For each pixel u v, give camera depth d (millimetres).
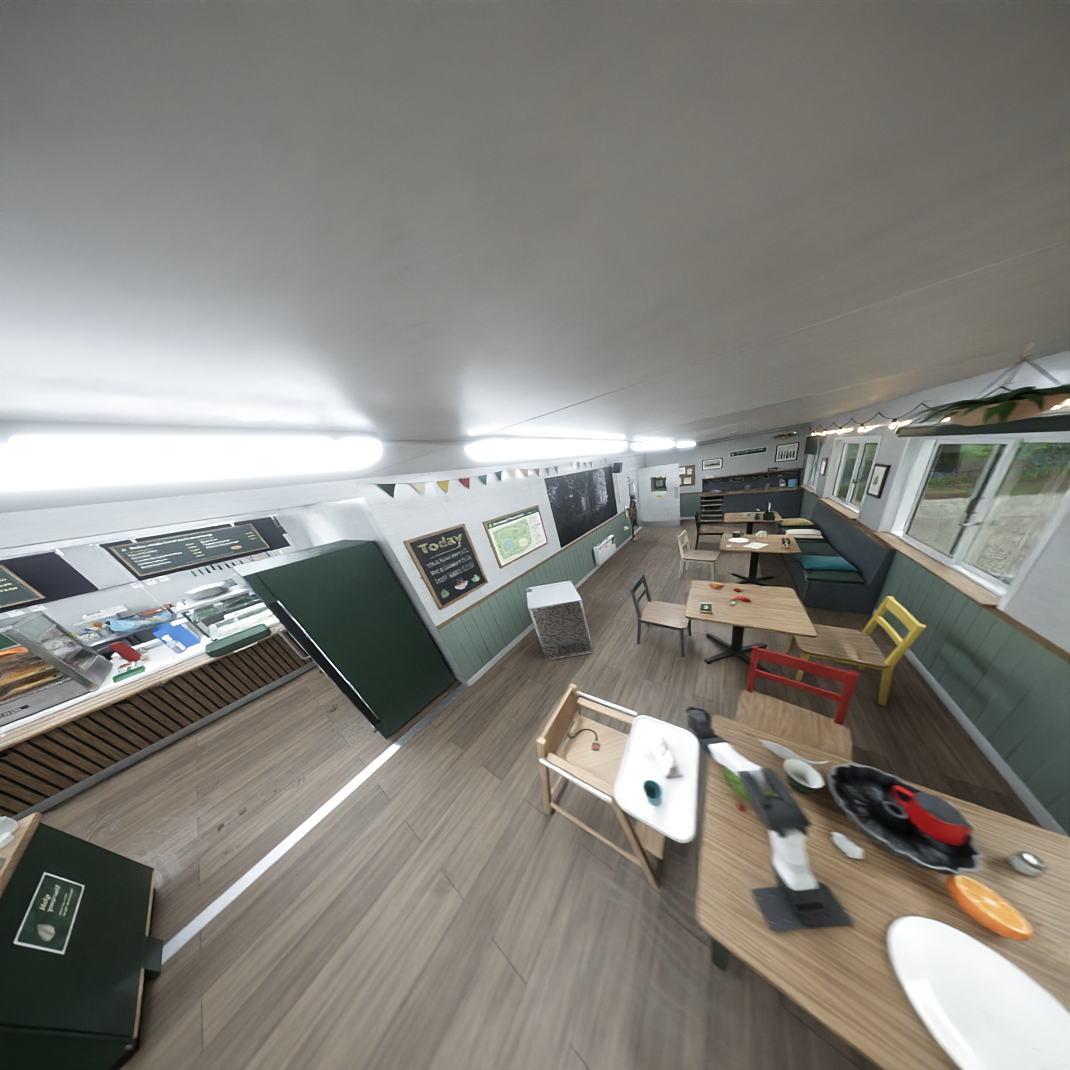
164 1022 983
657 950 965
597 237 184
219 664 2493
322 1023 931
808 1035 789
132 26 81
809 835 791
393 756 1856
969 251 274
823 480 4015
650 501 6471
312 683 2794
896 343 575
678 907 1048
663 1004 868
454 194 142
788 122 135
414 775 1707
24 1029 763
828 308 352
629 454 5727
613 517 5128
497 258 187
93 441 335
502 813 1437
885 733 1514
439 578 2067
